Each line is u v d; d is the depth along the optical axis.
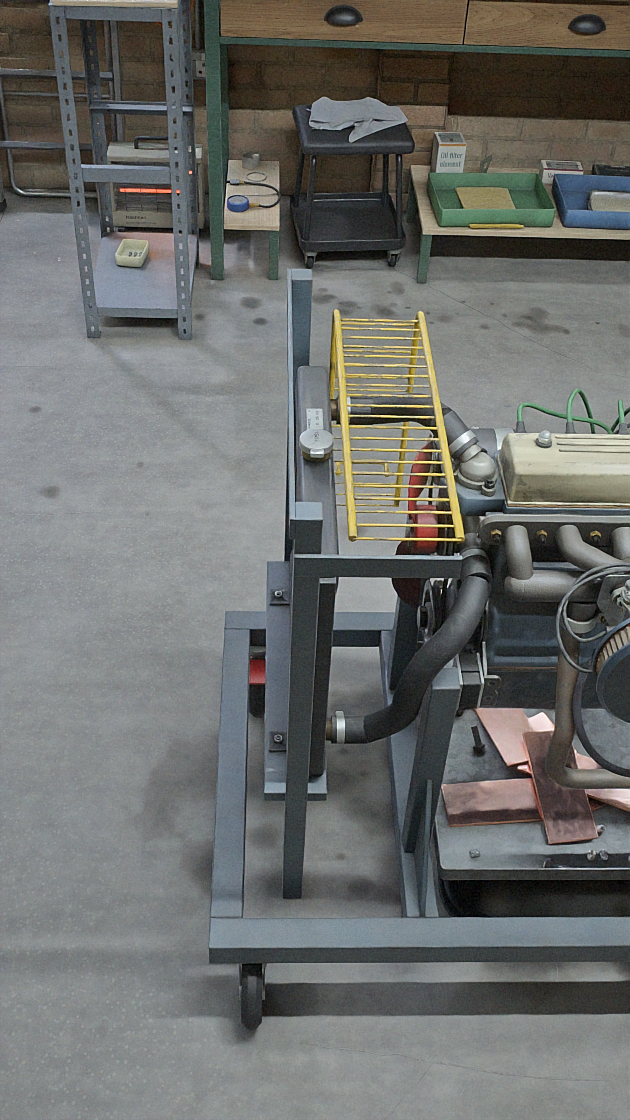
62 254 3.564
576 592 1.429
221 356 3.171
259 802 2.077
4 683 2.261
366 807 2.079
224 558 2.558
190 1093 1.690
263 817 2.053
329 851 2.007
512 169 3.731
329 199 3.722
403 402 1.509
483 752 1.923
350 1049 1.748
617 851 1.789
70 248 3.595
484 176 3.566
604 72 3.675
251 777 2.117
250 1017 1.695
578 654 1.513
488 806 1.832
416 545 1.536
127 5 2.607
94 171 2.877
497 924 1.693
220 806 1.827
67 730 2.181
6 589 2.457
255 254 3.616
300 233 3.547
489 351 3.248
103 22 3.528
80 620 2.397
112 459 2.807
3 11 3.497
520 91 3.711
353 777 2.127
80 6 2.603
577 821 1.804
